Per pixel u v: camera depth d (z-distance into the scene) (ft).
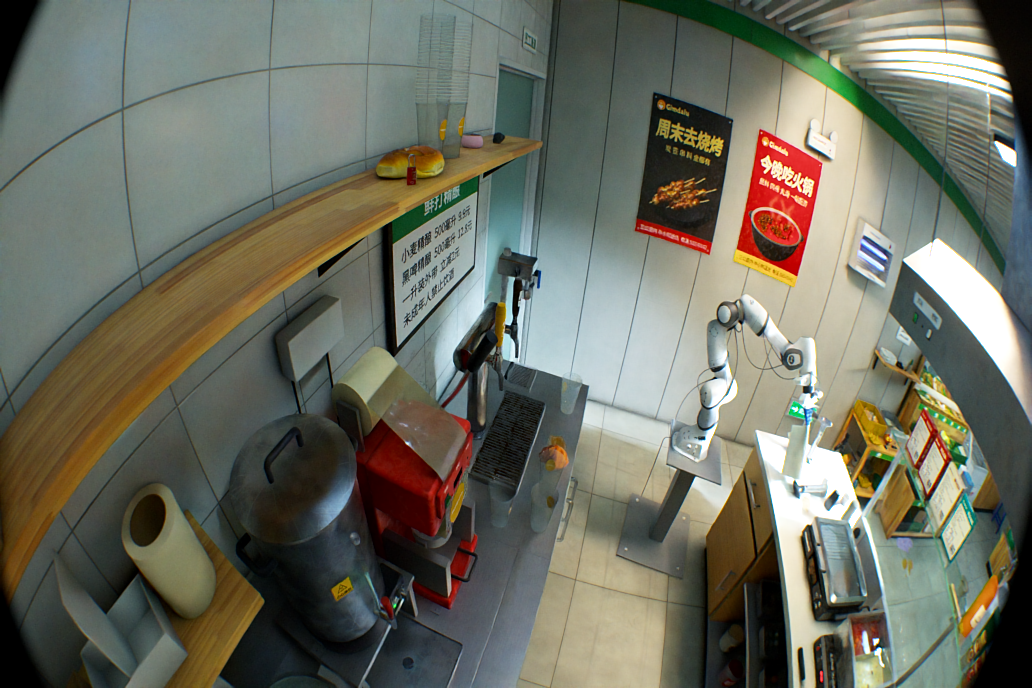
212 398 1.647
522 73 6.325
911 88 2.622
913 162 4.219
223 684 1.451
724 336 5.340
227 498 1.796
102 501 0.817
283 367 2.176
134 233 0.972
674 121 6.960
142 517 0.941
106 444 0.527
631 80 6.938
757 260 7.406
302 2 1.534
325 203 1.938
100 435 0.504
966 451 4.287
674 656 5.042
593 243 8.763
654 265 8.451
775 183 6.546
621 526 7.353
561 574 6.465
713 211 7.416
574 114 7.681
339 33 1.943
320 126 2.091
